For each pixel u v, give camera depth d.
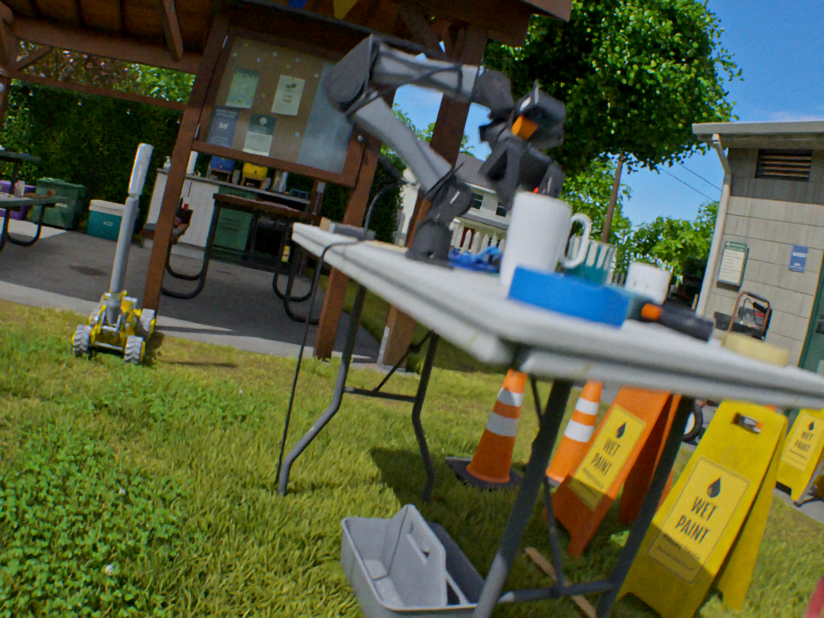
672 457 0.738
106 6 5.229
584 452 1.755
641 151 10.103
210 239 3.770
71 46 5.399
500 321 0.444
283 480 1.495
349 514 1.471
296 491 1.536
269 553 1.182
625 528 1.731
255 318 3.824
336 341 3.782
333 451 1.828
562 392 0.644
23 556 0.843
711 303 5.202
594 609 1.229
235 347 2.925
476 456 2.037
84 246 4.854
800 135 4.026
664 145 7.225
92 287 3.319
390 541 1.292
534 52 8.407
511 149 0.836
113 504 1.121
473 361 4.290
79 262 4.008
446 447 2.228
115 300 2.120
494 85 0.914
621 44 7.211
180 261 5.578
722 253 5.106
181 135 2.676
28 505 1.021
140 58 5.752
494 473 1.995
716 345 0.769
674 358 0.500
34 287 2.847
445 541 1.313
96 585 0.880
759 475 1.142
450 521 1.550
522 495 0.661
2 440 1.224
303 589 1.087
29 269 3.243
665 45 6.789
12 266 3.171
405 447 2.063
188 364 2.461
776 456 1.180
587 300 0.517
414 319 3.353
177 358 2.496
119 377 1.933
